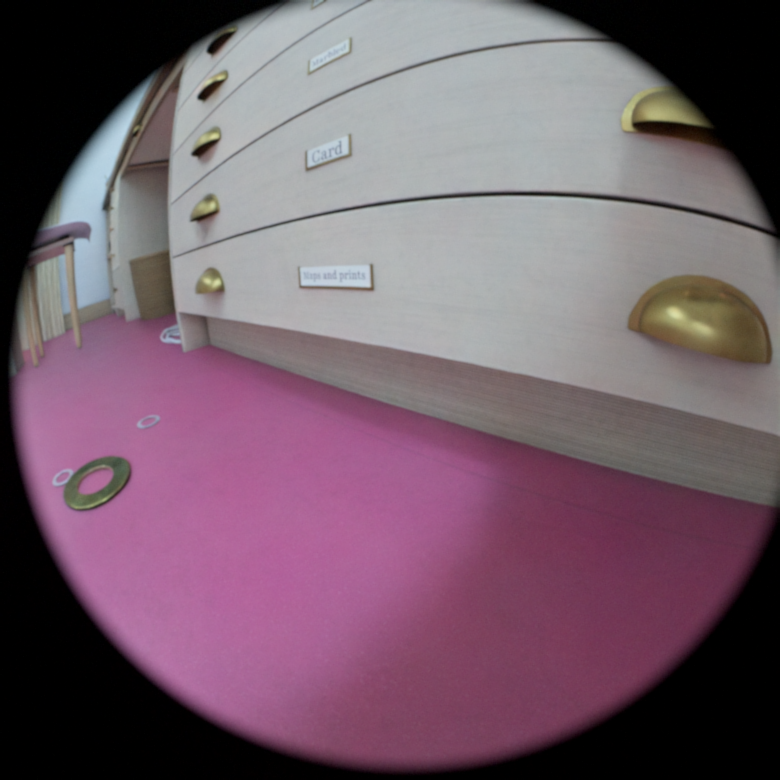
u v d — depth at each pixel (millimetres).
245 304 437
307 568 196
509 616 157
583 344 202
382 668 131
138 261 1140
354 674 127
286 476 289
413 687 120
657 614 129
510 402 321
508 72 160
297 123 285
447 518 239
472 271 234
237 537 216
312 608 167
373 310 300
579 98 143
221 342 681
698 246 135
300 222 324
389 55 200
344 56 223
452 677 124
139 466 286
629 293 173
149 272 1178
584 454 287
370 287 292
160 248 1388
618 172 151
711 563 146
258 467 300
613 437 265
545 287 206
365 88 227
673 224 141
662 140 124
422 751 83
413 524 235
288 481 283
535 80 153
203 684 102
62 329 1456
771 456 163
